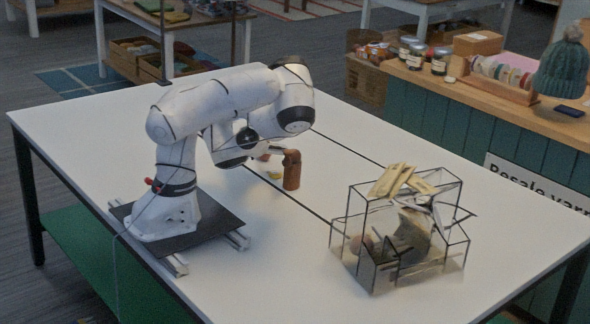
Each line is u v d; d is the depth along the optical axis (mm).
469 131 2643
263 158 2245
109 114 2547
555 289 2511
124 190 2022
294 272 1697
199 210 1827
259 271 1691
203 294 1592
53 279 2744
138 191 2022
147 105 2656
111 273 2443
